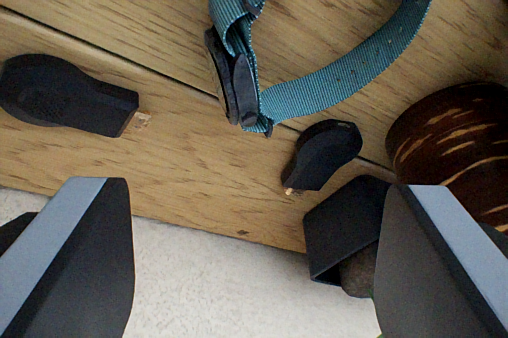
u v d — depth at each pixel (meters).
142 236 0.350
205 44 0.224
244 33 0.195
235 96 0.204
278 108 0.249
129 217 0.073
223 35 0.190
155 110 0.261
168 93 0.253
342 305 0.445
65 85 0.224
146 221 0.360
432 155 0.269
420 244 0.057
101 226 0.059
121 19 0.214
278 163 0.316
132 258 0.075
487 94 0.276
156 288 0.334
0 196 0.303
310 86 0.254
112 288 0.065
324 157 0.297
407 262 0.062
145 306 0.322
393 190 0.069
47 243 0.052
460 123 0.267
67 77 0.222
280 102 0.251
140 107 0.258
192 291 0.351
